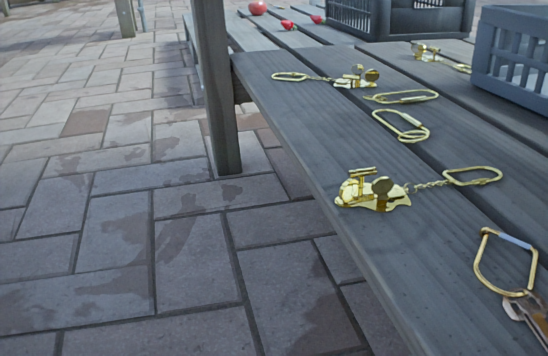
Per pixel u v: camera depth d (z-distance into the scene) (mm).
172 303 538
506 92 486
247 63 676
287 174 815
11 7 4533
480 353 198
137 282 570
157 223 691
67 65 1672
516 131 425
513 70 471
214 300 542
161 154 907
